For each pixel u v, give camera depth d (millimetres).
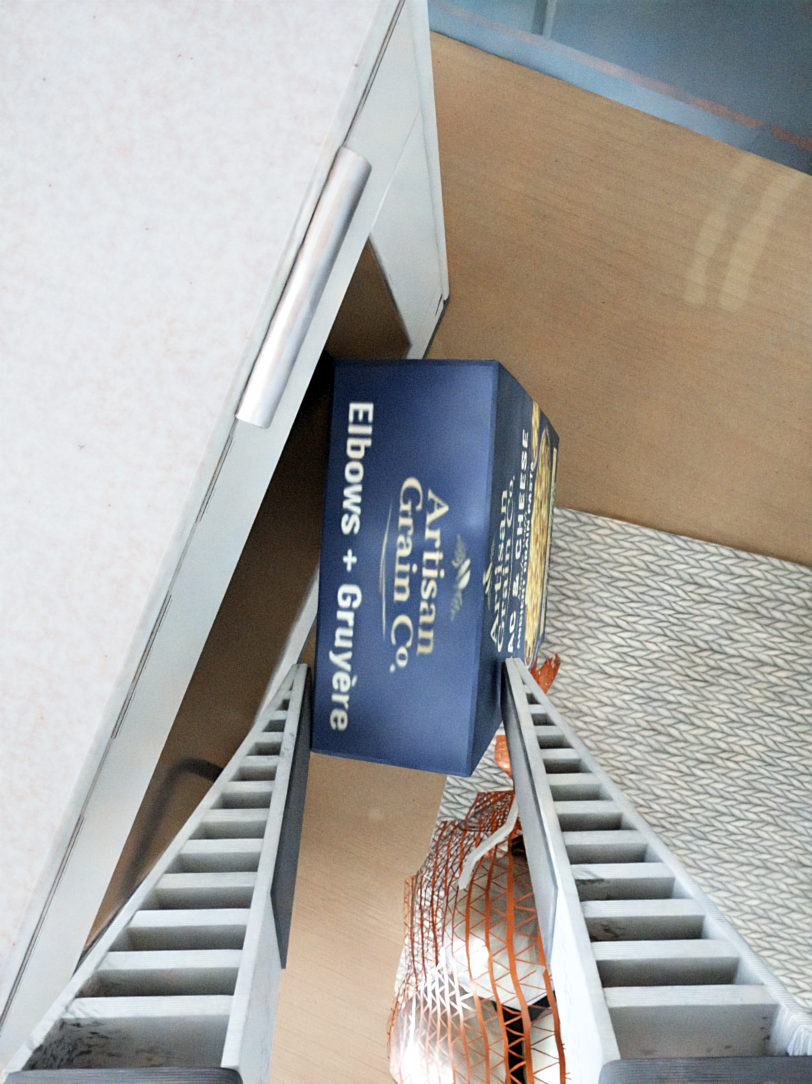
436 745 194
